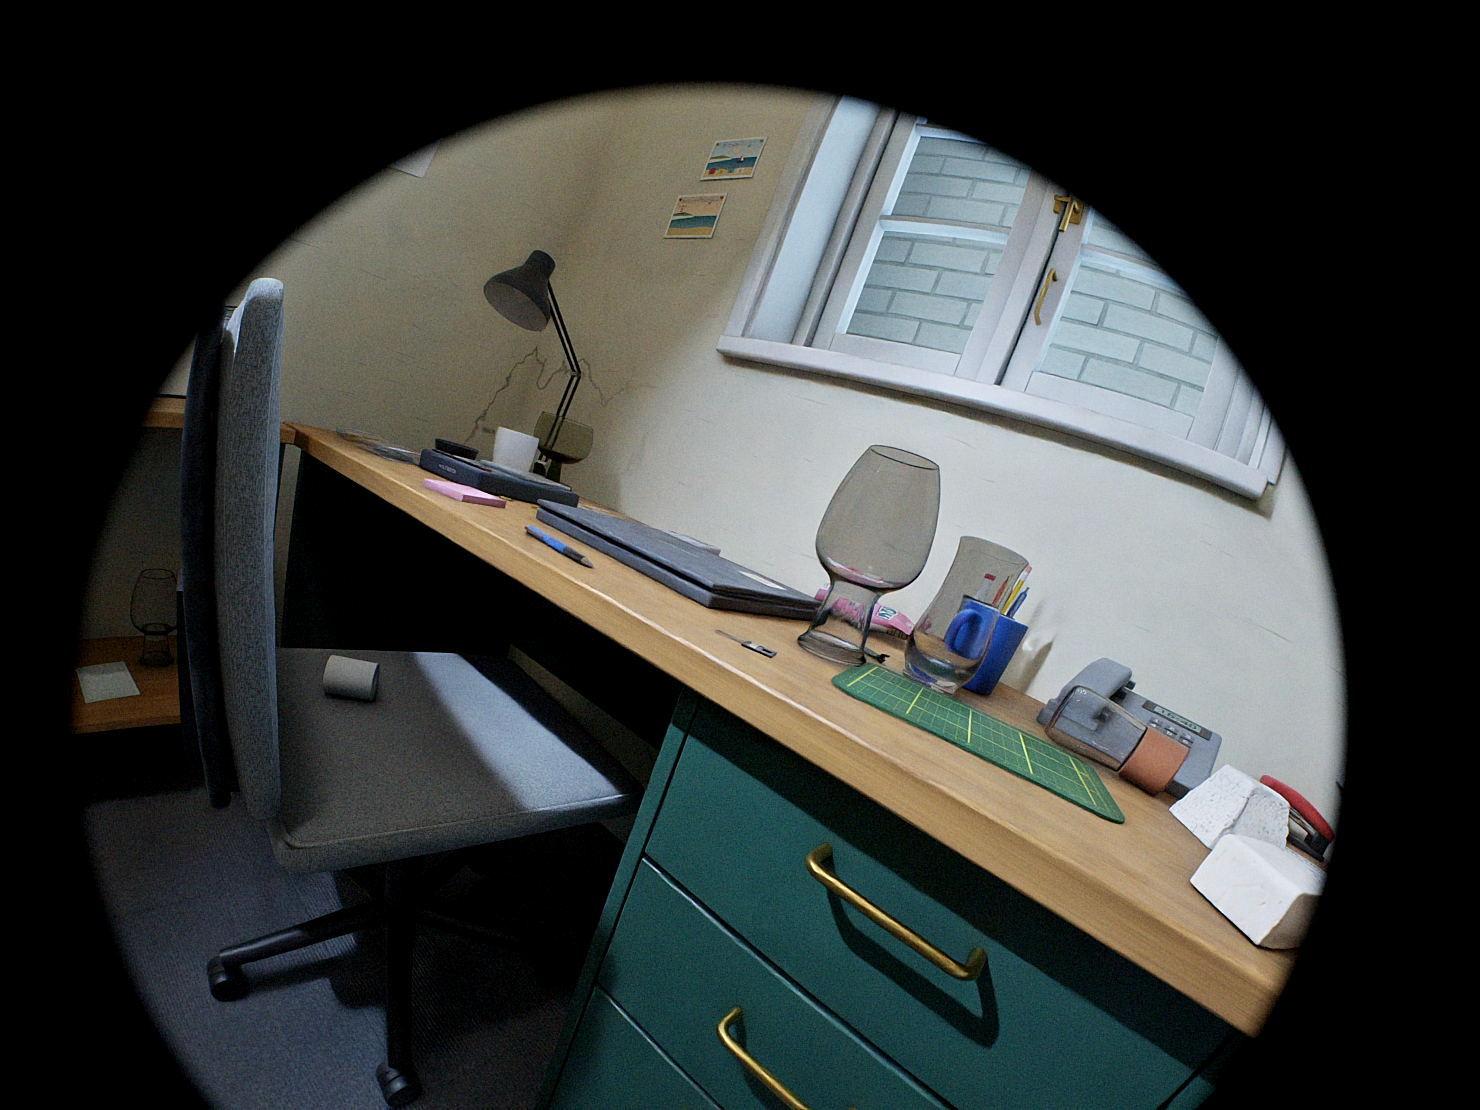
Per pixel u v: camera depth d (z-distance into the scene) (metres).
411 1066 0.674
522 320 1.053
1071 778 0.423
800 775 0.404
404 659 0.827
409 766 0.603
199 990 0.677
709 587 0.580
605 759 0.783
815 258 1.064
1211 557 0.668
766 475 1.063
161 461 0.927
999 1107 0.336
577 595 0.473
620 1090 0.568
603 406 1.300
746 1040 0.458
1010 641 0.624
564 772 0.717
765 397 1.046
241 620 0.361
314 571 1.084
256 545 0.347
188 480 0.309
